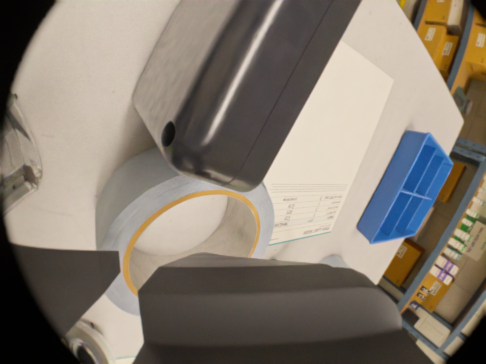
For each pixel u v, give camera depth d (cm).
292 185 22.8
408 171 30.9
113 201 10.9
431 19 148.3
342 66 20.0
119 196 10.9
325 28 6.1
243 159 6.4
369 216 34.5
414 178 37.7
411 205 44.5
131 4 10.3
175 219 16.9
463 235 128.4
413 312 171.3
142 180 11.0
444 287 145.7
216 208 18.7
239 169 6.5
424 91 31.8
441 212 167.5
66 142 11.1
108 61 10.8
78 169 11.9
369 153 29.2
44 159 10.7
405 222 44.8
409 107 30.8
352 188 30.4
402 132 32.5
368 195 34.2
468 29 125.0
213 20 5.9
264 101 6.0
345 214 32.3
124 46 10.9
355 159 27.6
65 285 6.4
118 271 9.3
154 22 11.2
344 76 20.7
